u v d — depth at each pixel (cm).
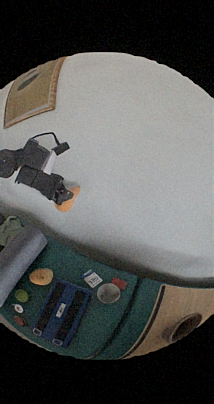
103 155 37.1
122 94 23.1
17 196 81.5
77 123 33.7
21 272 40.7
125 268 69.1
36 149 24.6
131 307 39.4
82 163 42.0
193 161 25.7
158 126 25.2
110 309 38.0
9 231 63.6
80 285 46.7
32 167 27.1
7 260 36.9
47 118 36.0
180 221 37.4
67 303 36.5
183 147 25.2
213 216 29.7
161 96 19.1
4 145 56.7
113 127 30.6
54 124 36.7
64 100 29.5
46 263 53.4
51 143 42.2
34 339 15.1
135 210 43.5
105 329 29.7
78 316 32.3
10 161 22.3
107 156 36.8
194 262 43.6
